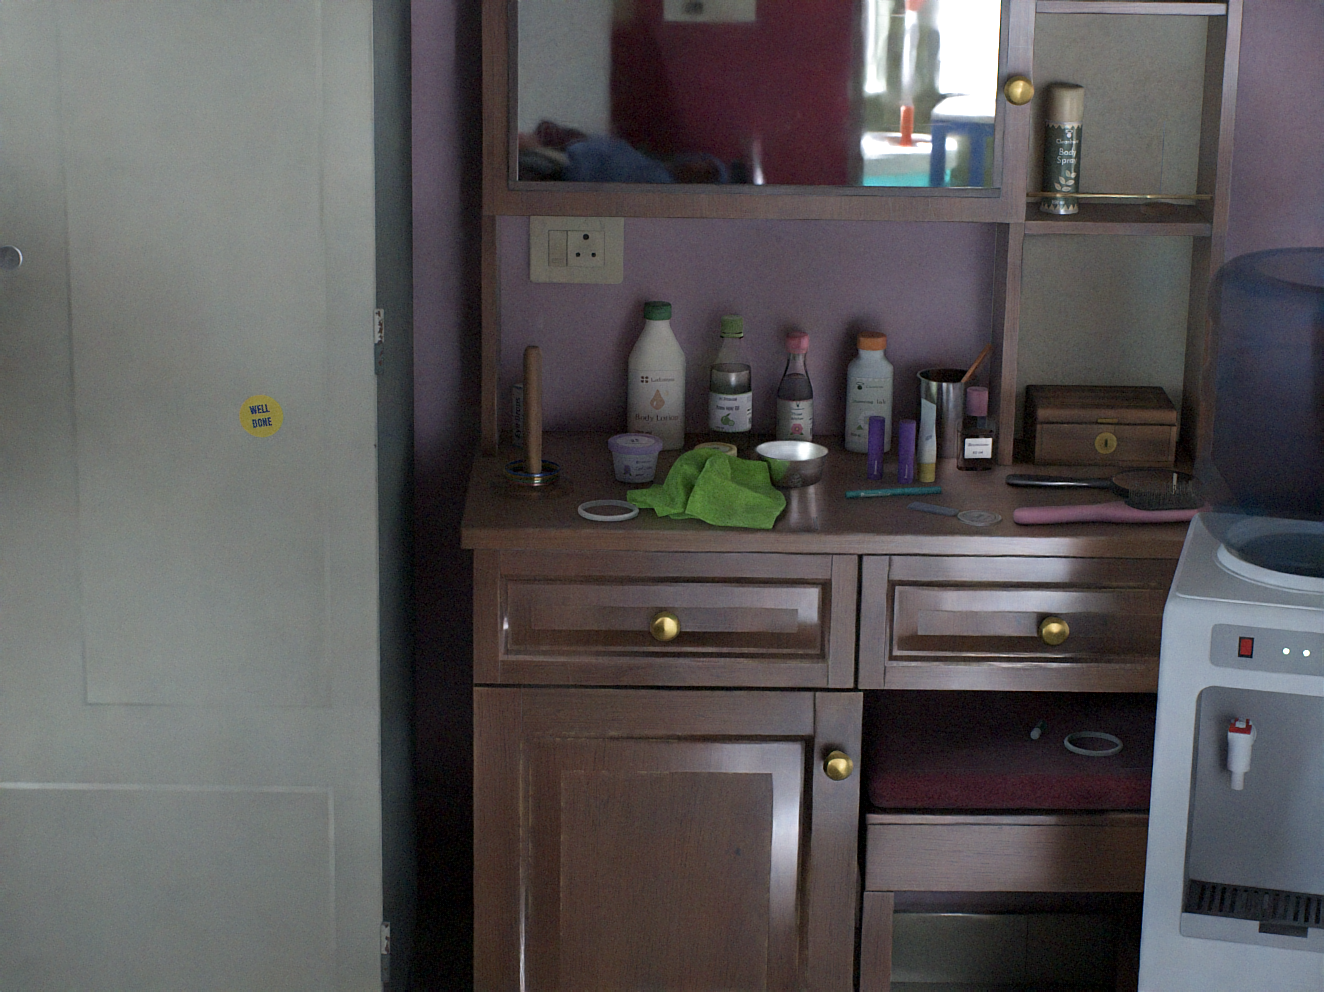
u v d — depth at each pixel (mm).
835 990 3595
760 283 3762
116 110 3116
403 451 3625
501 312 3770
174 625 3279
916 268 3757
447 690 3916
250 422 3213
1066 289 3743
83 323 3181
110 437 3217
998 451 3680
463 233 3741
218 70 3104
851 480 3615
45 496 3240
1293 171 3725
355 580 3270
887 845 3563
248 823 3347
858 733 3500
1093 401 3695
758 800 3525
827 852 3543
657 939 3576
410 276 3700
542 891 3562
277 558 3258
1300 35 3676
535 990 3601
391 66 3363
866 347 3686
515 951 3578
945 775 3548
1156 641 3473
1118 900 3920
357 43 3101
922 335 3782
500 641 3466
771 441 3638
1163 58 3660
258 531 3249
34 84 3111
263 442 3220
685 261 3753
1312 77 3691
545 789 3524
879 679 3481
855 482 3607
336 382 3205
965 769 3562
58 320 3184
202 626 3280
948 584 3451
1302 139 3713
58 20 3090
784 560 3439
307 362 3195
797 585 3456
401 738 3658
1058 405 3679
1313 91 3696
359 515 3248
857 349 3787
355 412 3215
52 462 3229
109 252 3159
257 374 3198
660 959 3583
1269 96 3698
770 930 3574
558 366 3791
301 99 3114
